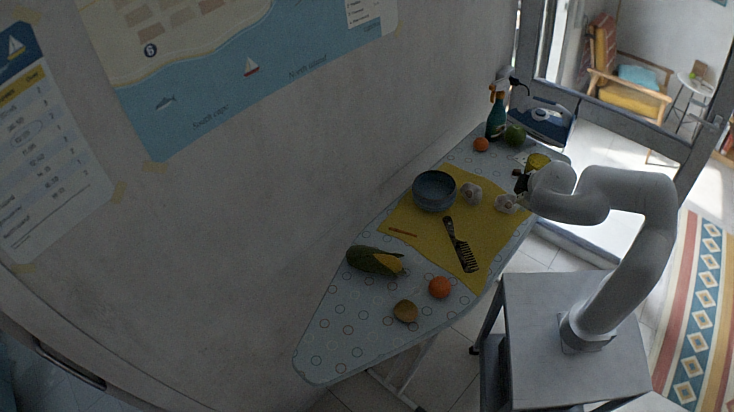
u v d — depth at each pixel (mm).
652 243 475
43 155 340
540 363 805
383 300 806
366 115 827
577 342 781
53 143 346
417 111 983
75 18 303
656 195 473
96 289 478
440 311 770
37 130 321
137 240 515
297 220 811
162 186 516
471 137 1202
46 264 390
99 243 458
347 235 999
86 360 485
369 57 743
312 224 859
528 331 874
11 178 309
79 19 308
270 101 609
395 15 737
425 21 824
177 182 535
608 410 841
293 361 714
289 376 1126
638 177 509
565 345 821
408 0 744
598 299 575
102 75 368
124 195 467
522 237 889
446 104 1089
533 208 676
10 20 234
